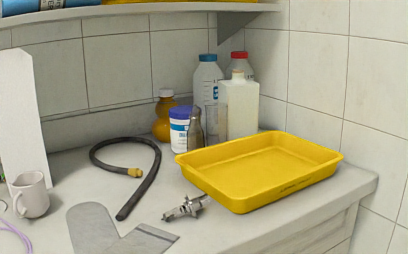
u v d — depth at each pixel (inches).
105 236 20.87
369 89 27.94
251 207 23.56
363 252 31.13
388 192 27.81
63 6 24.51
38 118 25.08
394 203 27.34
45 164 26.31
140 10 26.17
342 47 29.53
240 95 33.17
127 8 25.56
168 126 35.94
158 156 32.24
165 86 40.91
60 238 20.49
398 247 27.22
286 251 26.07
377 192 28.91
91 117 36.21
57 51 32.98
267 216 23.20
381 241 29.01
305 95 34.89
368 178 27.85
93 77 35.91
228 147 32.00
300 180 25.82
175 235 21.16
